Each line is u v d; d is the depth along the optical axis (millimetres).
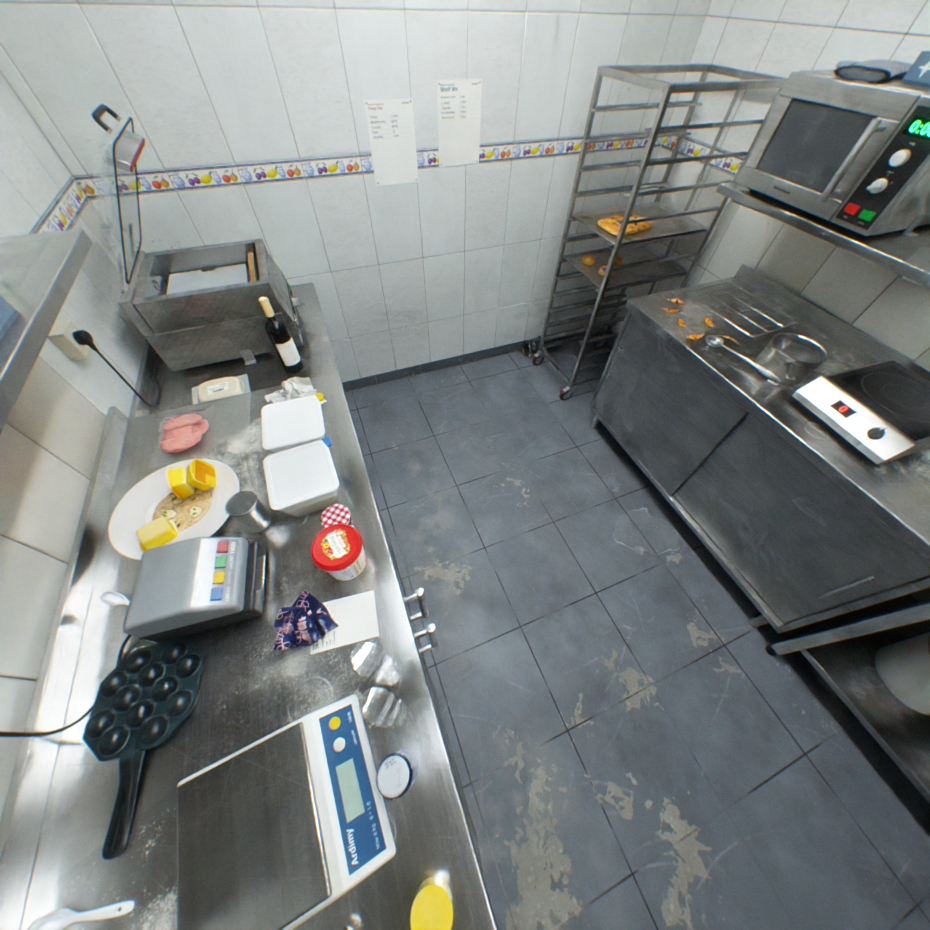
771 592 1542
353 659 793
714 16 1691
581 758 1381
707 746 1412
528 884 1184
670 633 1657
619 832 1262
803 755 1403
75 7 1110
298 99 1428
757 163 1301
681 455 1749
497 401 2546
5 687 663
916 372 1394
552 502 2061
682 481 1790
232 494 987
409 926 571
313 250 1837
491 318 2567
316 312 1746
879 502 1073
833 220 1157
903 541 1068
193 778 601
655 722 1454
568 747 1400
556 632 1647
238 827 567
